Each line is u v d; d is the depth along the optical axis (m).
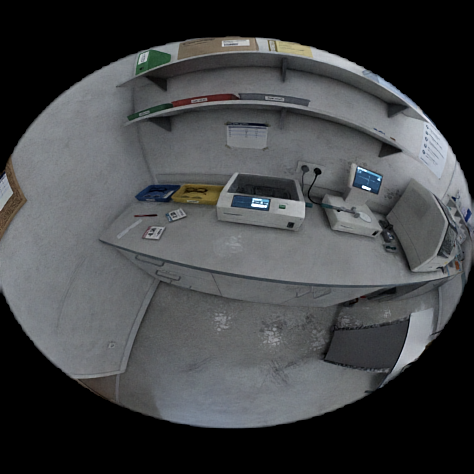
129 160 0.664
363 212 0.575
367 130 0.260
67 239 0.402
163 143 0.681
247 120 0.511
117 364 0.435
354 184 0.517
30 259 0.173
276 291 0.670
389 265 0.425
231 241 0.555
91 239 0.557
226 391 0.447
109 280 0.690
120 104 0.319
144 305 1.031
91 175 0.457
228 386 0.502
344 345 0.542
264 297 0.846
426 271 0.311
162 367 0.612
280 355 0.750
